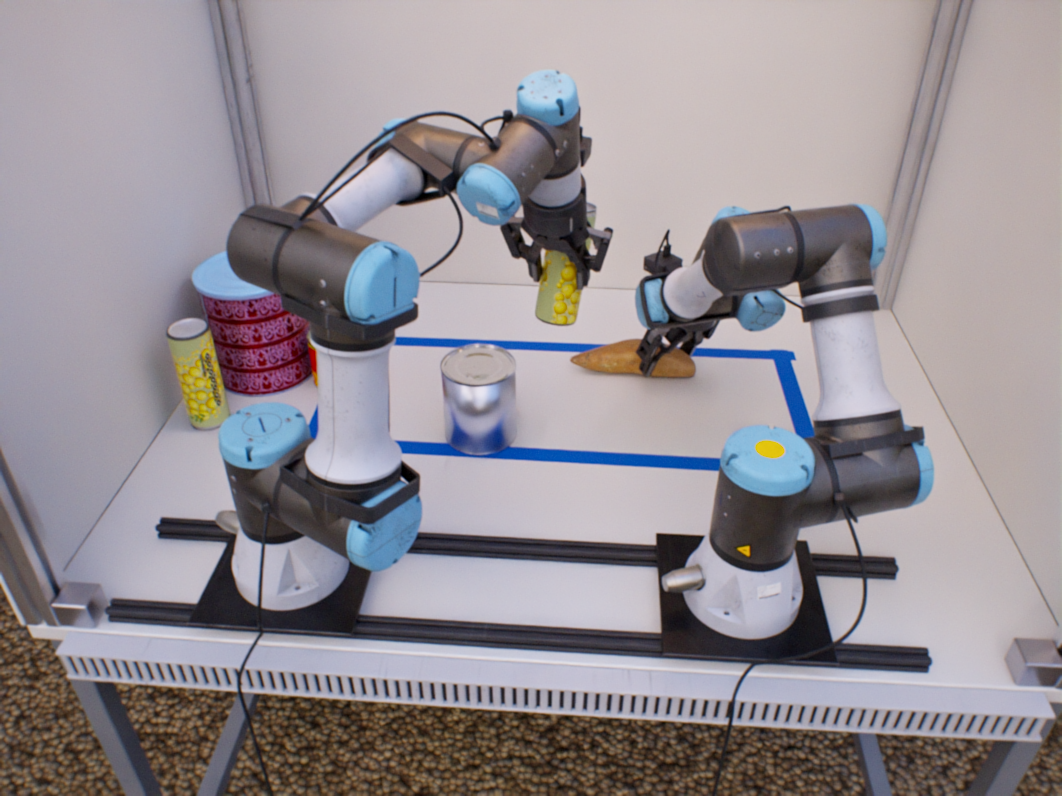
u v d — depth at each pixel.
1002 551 1.062
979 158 1.221
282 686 0.938
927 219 1.405
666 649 0.908
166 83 1.224
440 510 1.120
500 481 1.167
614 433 1.255
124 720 1.104
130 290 1.155
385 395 0.791
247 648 0.941
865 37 1.337
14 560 0.913
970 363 1.225
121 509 1.117
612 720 1.767
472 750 1.710
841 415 0.877
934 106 1.354
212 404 1.233
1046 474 1.008
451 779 1.659
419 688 0.925
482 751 1.709
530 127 0.862
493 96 1.432
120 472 1.150
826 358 0.897
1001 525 1.099
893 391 1.345
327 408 0.778
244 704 0.893
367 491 0.802
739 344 1.457
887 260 1.501
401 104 1.450
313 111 1.467
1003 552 1.060
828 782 1.655
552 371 1.387
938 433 1.257
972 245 1.234
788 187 1.482
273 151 1.513
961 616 0.977
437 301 1.573
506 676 0.914
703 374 1.382
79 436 1.051
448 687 0.916
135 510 1.116
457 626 0.941
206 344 1.188
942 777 1.662
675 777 1.664
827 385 0.901
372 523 0.797
